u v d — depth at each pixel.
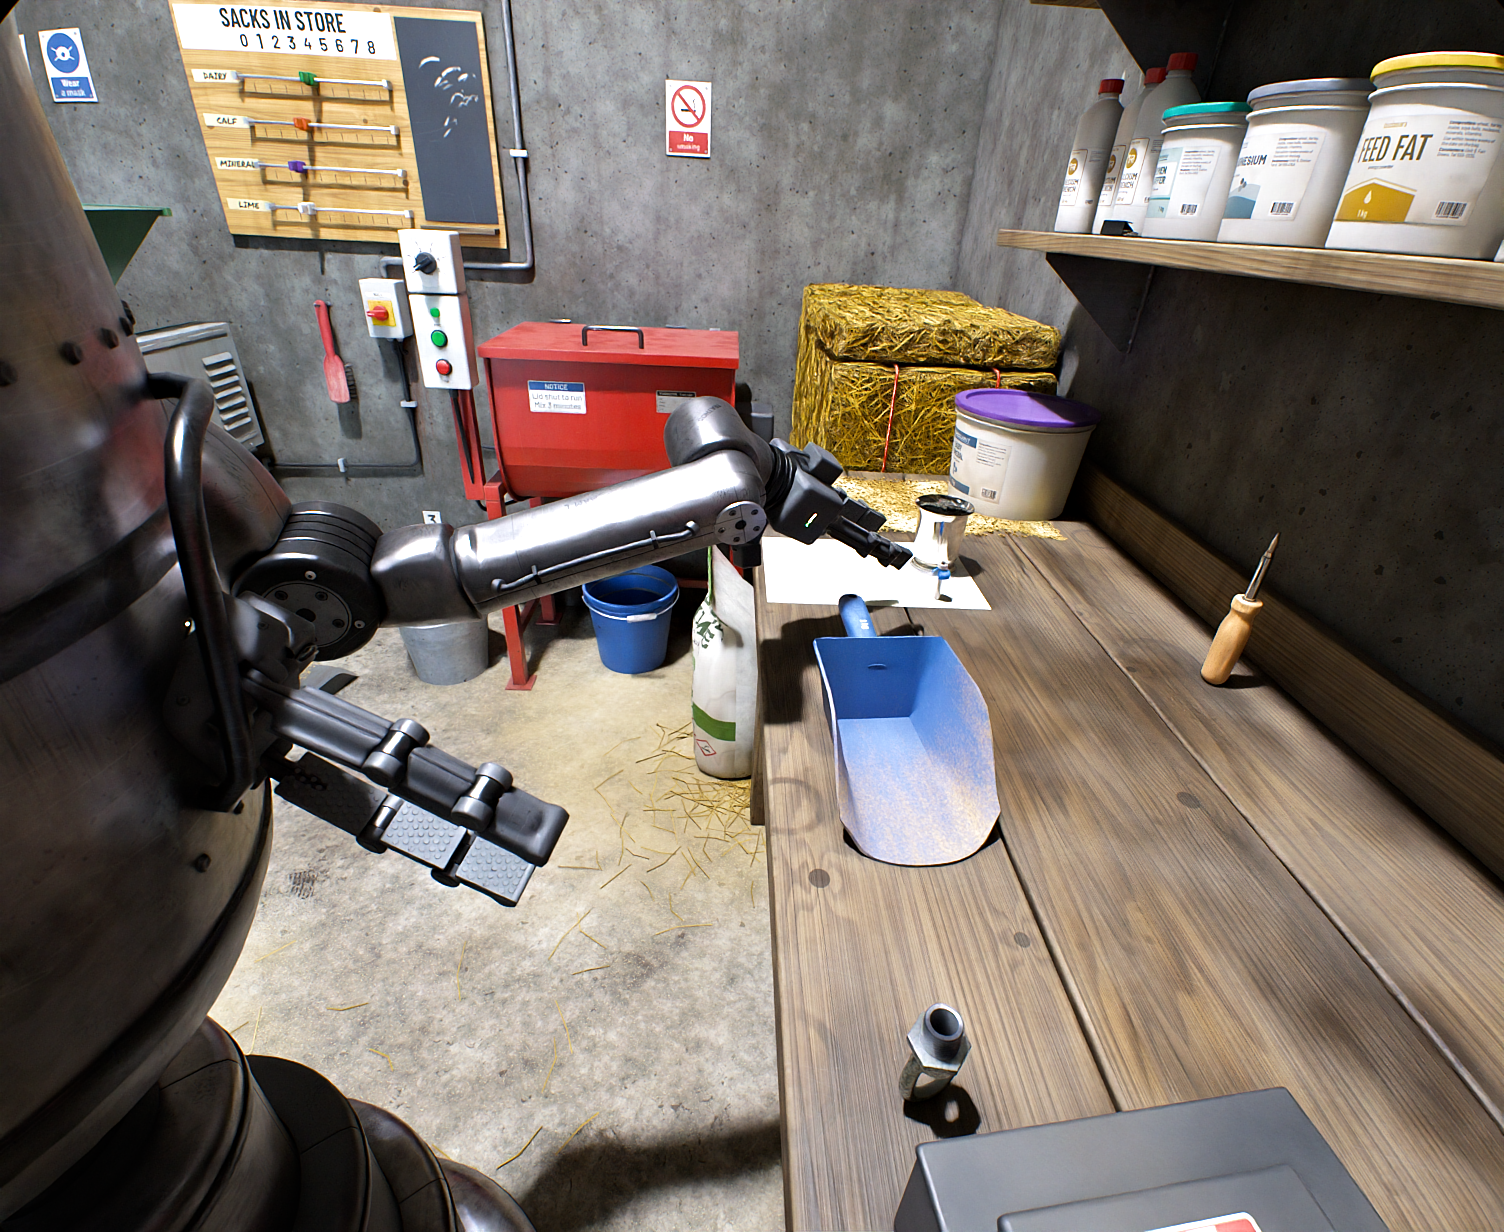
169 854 0.270
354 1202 0.534
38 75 1.780
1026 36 1.616
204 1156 0.426
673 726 2.048
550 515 0.585
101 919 0.243
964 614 0.909
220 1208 0.437
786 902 0.513
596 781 1.836
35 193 0.218
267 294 2.065
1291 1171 0.297
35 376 0.208
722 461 0.599
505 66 1.811
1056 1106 0.401
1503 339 0.594
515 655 2.116
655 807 1.767
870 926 0.499
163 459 0.279
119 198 1.932
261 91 1.805
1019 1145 0.309
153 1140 0.428
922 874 0.542
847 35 1.797
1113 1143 0.312
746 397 2.256
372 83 1.781
